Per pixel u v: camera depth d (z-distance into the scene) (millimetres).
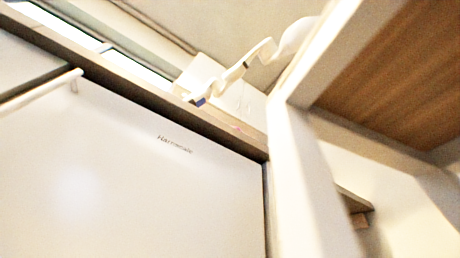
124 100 369
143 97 397
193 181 343
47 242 195
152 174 306
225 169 410
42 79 310
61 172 238
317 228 95
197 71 1188
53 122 270
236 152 507
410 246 548
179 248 261
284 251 108
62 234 204
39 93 246
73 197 230
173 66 1606
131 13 1700
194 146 399
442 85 190
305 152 141
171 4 1652
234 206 361
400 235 579
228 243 307
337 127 210
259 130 1173
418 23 154
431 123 227
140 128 349
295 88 179
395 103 213
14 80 275
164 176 316
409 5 146
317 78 168
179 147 374
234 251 305
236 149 496
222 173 397
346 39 141
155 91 391
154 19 1765
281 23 1653
